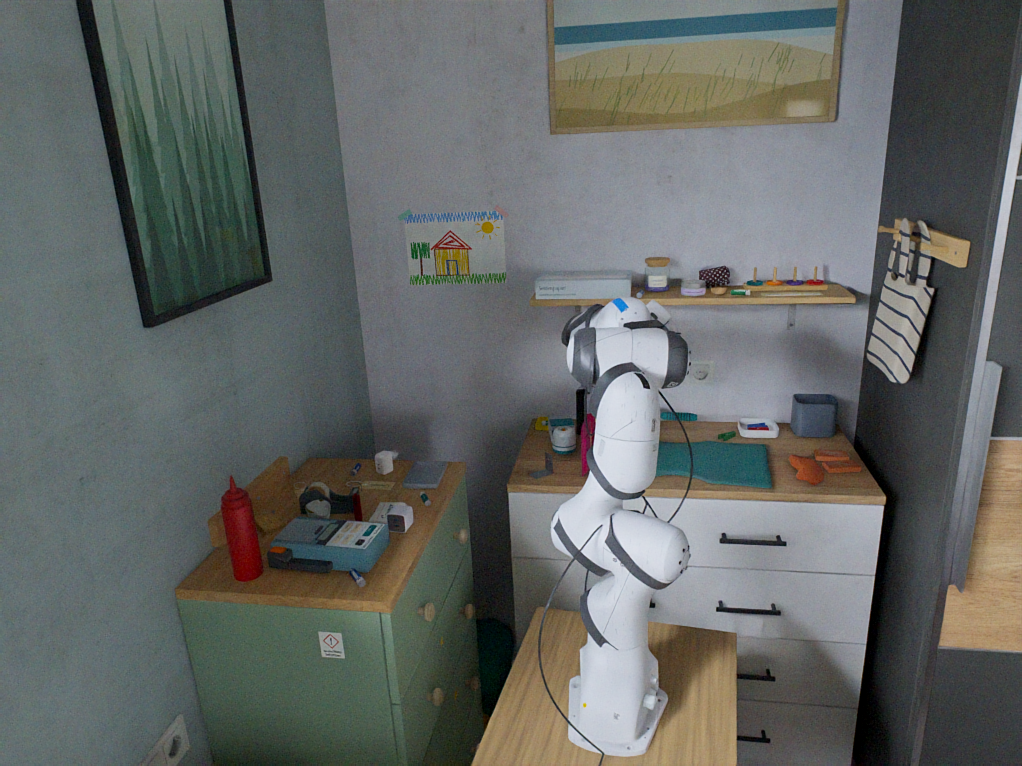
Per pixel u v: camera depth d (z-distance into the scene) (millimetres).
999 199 1321
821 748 1974
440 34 1990
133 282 1269
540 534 1905
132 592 1275
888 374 1628
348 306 2201
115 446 1230
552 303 2004
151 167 1300
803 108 1895
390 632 1332
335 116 2095
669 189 2021
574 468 1940
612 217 2070
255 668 1411
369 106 2083
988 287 1380
